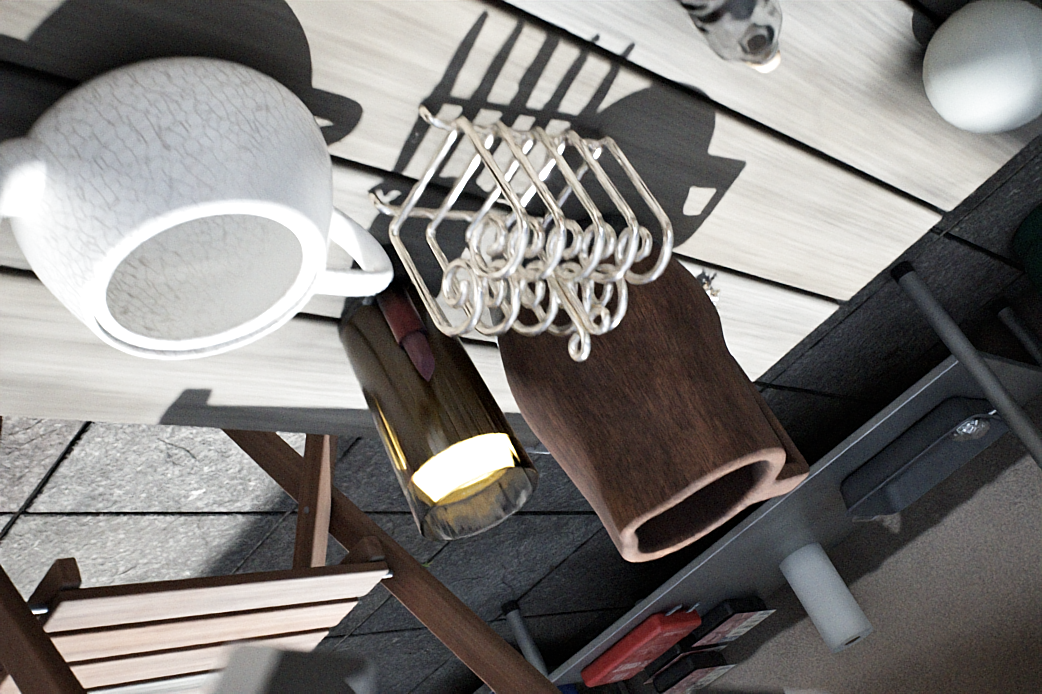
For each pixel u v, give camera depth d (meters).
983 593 2.761
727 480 0.710
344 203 0.602
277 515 2.028
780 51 0.662
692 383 0.643
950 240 2.346
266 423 0.734
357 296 0.670
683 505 0.715
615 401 0.643
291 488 1.374
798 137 0.742
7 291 0.547
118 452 1.668
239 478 1.869
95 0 0.447
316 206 0.478
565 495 2.517
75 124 0.441
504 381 0.825
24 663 0.900
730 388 0.654
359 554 1.209
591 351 0.652
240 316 0.531
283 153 0.463
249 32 0.490
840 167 0.800
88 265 0.444
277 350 0.678
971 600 2.778
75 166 0.439
